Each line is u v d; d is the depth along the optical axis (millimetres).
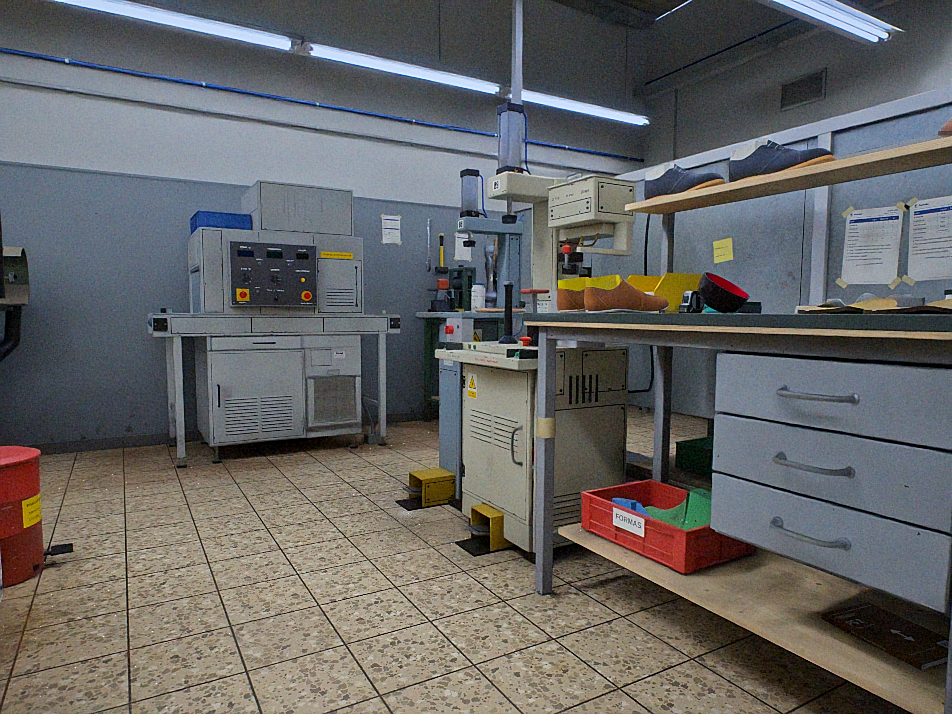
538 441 1896
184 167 4008
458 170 5001
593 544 1778
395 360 4853
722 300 1425
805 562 1156
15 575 1967
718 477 1318
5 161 3544
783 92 4725
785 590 1487
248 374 3575
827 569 1119
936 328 928
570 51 5463
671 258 2106
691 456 2578
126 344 3921
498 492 2276
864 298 1418
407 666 1526
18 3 3521
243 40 3842
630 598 1894
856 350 1069
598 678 1479
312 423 3771
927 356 975
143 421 4003
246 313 3547
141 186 3895
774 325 1158
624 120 5340
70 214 3721
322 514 2668
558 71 5415
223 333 3494
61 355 3753
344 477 3266
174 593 1915
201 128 4040
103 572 2067
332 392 3833
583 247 2045
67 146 3688
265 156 4252
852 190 1760
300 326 3707
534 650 1600
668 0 5438
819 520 1129
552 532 1911
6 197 3562
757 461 1235
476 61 5007
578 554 2236
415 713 1347
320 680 1466
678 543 1569
